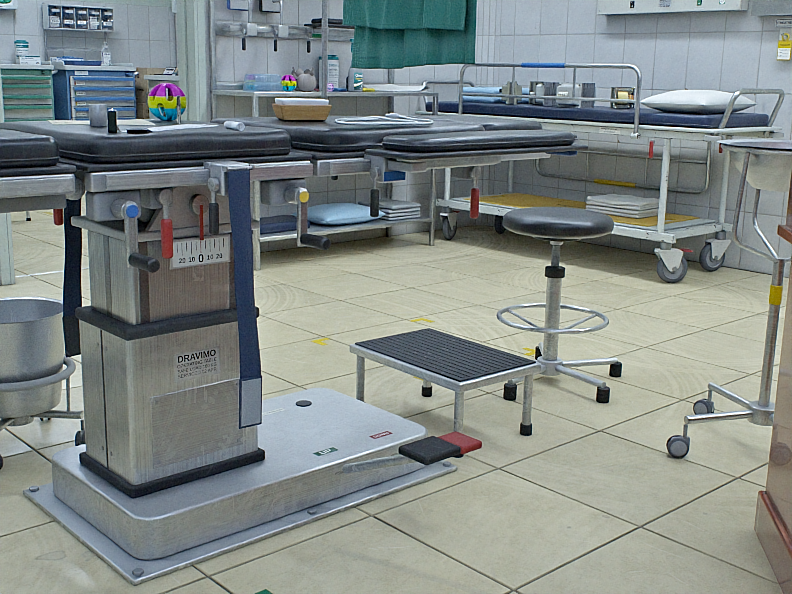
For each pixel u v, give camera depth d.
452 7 2.249
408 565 1.965
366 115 5.614
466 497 2.285
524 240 5.845
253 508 2.074
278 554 1.999
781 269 2.503
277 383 3.087
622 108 5.131
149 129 1.872
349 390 3.033
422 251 5.416
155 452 2.019
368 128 2.093
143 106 8.418
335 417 2.491
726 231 4.990
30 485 2.301
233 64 4.972
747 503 2.284
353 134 2.054
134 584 1.862
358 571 1.937
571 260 5.243
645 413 2.886
